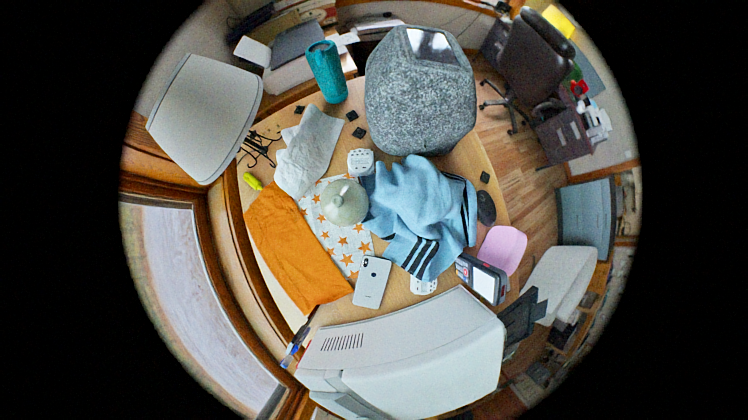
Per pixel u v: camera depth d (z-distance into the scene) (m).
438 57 0.173
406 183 0.254
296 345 0.237
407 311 0.316
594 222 0.512
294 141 0.298
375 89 0.231
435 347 0.176
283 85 0.486
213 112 0.119
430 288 0.318
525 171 1.144
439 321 0.240
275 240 0.352
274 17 0.340
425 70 0.171
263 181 0.373
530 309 0.241
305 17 0.445
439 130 0.267
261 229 0.356
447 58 0.174
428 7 0.659
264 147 0.358
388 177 0.302
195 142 0.112
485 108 1.207
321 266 0.346
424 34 0.181
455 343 0.166
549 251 0.850
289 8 0.331
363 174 0.359
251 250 0.379
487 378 0.126
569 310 0.424
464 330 0.187
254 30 0.345
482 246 0.347
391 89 0.206
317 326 0.331
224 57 0.290
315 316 0.335
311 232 0.352
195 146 0.116
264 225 0.358
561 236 1.007
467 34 0.973
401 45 0.173
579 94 0.389
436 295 0.343
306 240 0.353
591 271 0.374
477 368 0.135
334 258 0.352
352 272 0.349
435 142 0.301
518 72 0.623
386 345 0.218
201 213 0.306
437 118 0.244
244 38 0.280
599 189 0.450
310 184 0.347
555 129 0.740
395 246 0.354
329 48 0.220
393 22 0.700
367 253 0.354
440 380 0.135
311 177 0.343
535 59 0.396
